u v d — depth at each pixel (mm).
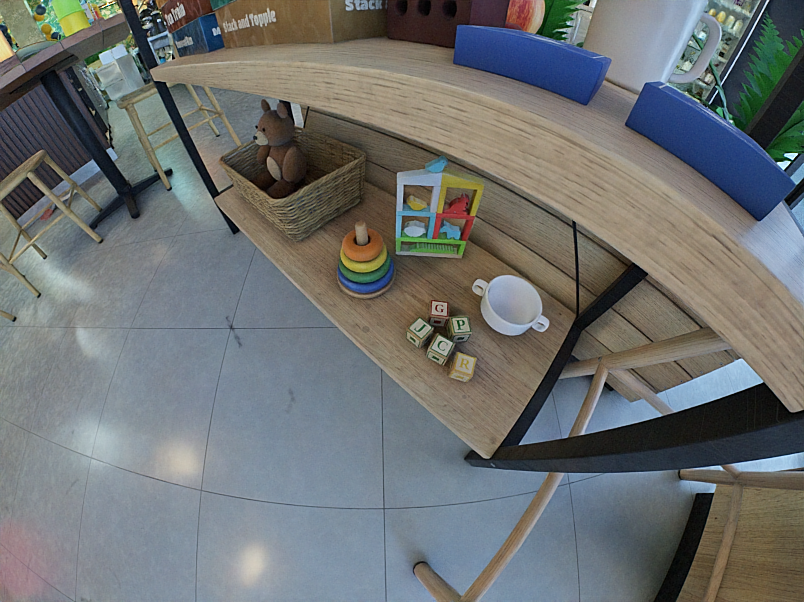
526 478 457
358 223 405
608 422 501
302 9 138
